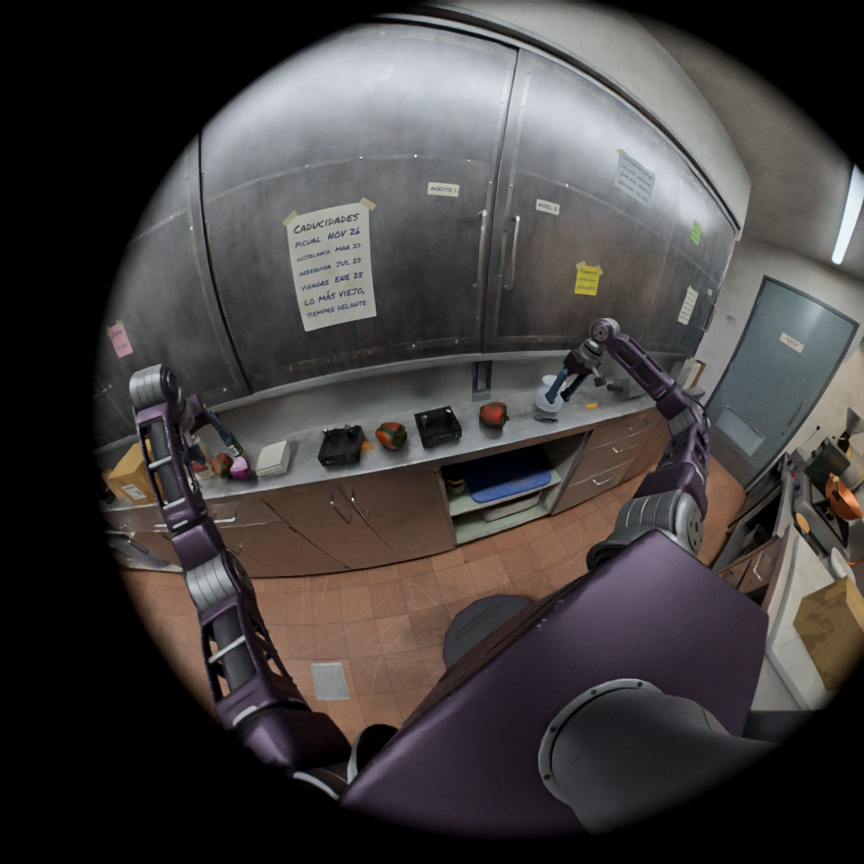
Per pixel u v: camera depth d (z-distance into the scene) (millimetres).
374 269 410
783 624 172
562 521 1398
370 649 612
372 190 282
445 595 943
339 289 395
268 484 383
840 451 483
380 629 712
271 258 252
